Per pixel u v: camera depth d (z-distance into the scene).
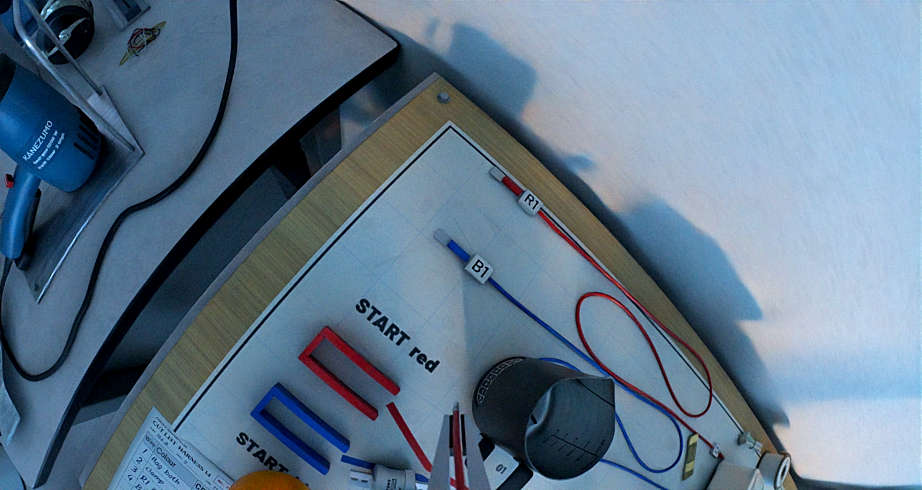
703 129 0.203
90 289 0.212
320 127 0.456
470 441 0.145
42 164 0.160
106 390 0.343
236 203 0.498
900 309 0.101
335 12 0.346
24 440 0.134
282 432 0.210
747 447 0.326
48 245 0.202
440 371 0.261
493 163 0.314
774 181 0.178
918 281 0.078
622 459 0.278
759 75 0.141
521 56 0.275
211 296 0.247
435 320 0.270
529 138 0.352
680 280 0.337
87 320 0.209
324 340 0.246
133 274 0.235
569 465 0.189
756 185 0.194
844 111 0.100
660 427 0.296
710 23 0.144
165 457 0.186
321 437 0.227
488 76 0.321
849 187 0.122
